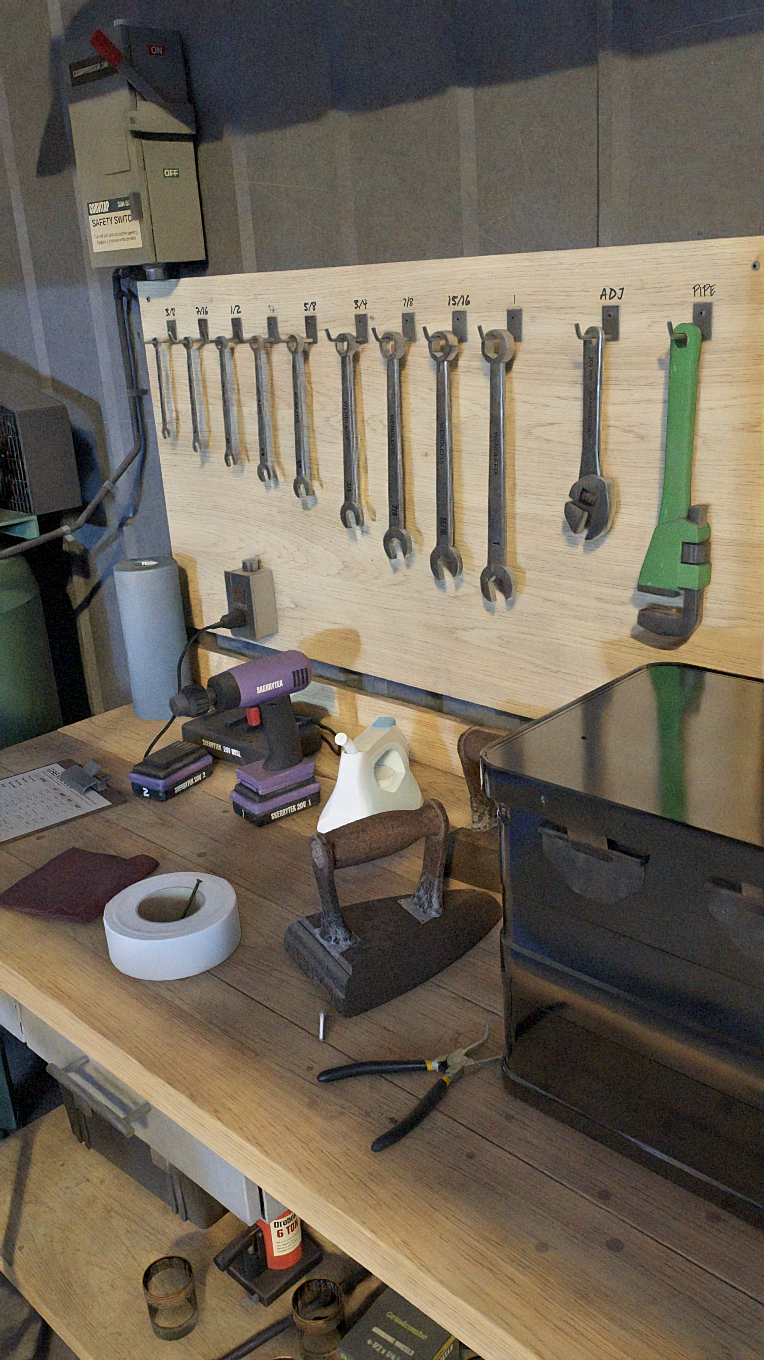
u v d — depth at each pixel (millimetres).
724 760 947
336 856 1219
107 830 1673
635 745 988
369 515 1737
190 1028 1216
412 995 1245
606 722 1040
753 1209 915
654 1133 971
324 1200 980
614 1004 957
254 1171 1054
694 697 1084
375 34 1519
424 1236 935
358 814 1471
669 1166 965
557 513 1488
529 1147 1021
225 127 1746
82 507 2396
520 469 1510
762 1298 860
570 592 1511
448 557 1569
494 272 1448
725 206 1256
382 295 1591
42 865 1584
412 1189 984
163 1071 1153
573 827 921
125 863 1525
